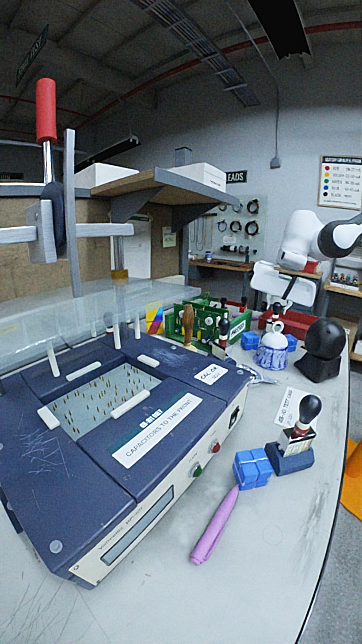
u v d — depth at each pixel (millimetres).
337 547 694
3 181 2907
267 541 192
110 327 527
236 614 124
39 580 133
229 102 2149
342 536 737
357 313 2240
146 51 1667
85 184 709
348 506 864
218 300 3030
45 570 144
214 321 594
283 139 2027
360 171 1707
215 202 777
